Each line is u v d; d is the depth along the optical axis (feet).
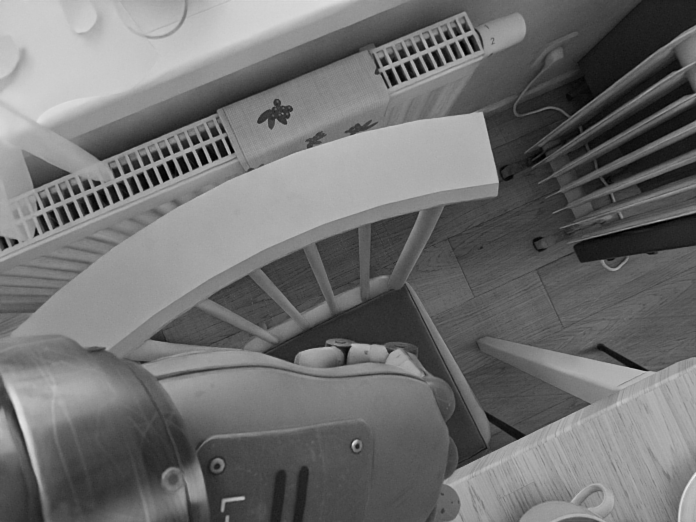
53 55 1.371
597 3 2.727
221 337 3.918
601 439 1.527
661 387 1.547
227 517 0.259
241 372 0.288
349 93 1.853
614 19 3.145
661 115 2.454
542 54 3.117
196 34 1.393
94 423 0.182
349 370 0.348
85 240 2.021
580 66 3.744
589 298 4.072
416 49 1.898
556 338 4.036
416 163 1.188
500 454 1.548
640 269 4.109
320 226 1.148
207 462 0.254
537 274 4.067
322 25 1.472
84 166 1.984
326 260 3.998
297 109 1.848
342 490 0.300
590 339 4.048
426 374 0.413
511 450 1.541
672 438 1.537
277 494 0.272
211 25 1.397
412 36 1.901
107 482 0.171
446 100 2.309
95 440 0.177
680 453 1.535
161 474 0.196
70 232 1.814
